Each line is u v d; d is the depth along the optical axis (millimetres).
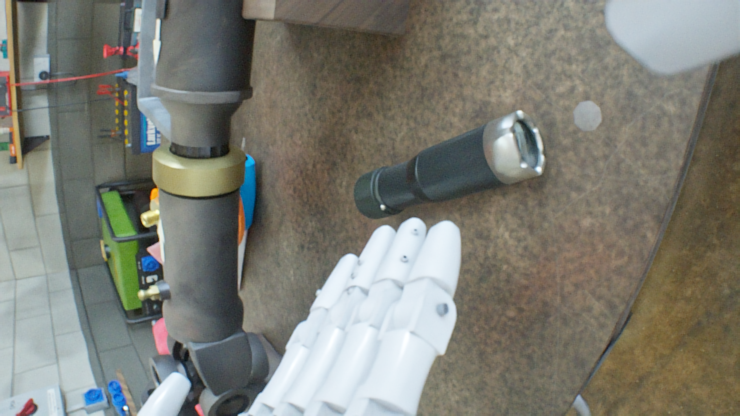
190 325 229
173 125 201
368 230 243
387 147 223
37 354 1536
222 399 236
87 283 2123
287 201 310
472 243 187
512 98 164
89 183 2140
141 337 1846
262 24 312
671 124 116
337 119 253
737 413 668
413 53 201
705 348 704
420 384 87
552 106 151
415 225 144
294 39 280
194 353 225
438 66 191
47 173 1947
